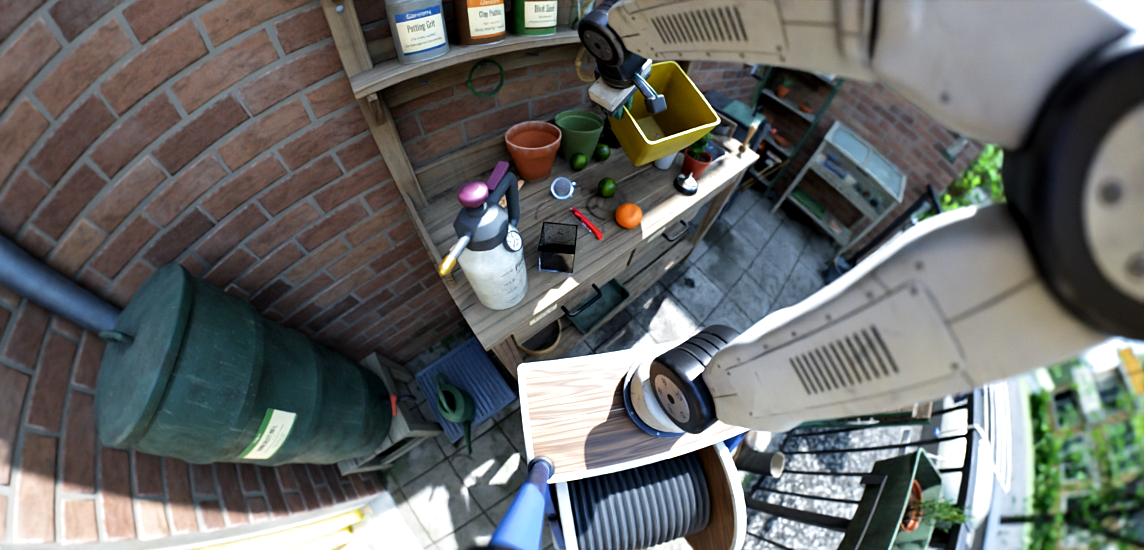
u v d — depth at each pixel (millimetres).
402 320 1032
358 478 799
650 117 645
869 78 87
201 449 181
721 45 160
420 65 349
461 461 1046
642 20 194
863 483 375
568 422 486
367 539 747
